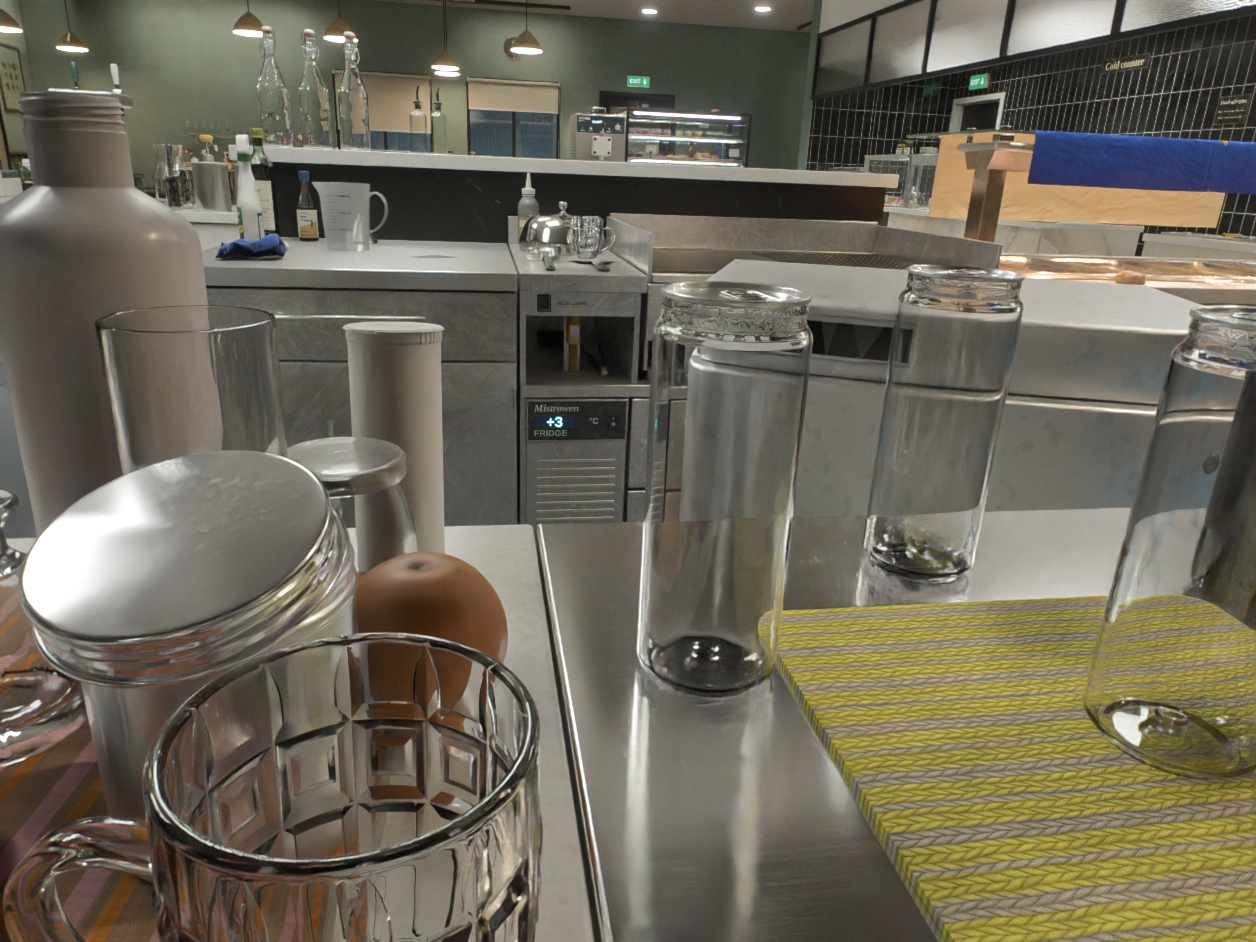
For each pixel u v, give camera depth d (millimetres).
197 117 12019
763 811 312
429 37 12155
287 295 1823
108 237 340
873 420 1063
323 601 250
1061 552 545
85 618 223
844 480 1098
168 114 11949
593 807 310
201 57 11782
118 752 249
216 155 12219
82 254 336
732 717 365
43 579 235
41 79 11565
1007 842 296
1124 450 1011
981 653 415
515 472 2043
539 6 11603
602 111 12853
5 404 1860
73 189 346
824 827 305
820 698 374
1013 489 1047
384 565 343
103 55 11588
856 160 10216
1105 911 269
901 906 273
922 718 363
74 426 356
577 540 533
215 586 232
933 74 7229
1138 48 7325
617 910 267
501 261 2079
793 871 285
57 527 253
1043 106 8569
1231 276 2430
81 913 255
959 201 2750
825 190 2694
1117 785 327
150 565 239
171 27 11607
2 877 266
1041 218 2814
